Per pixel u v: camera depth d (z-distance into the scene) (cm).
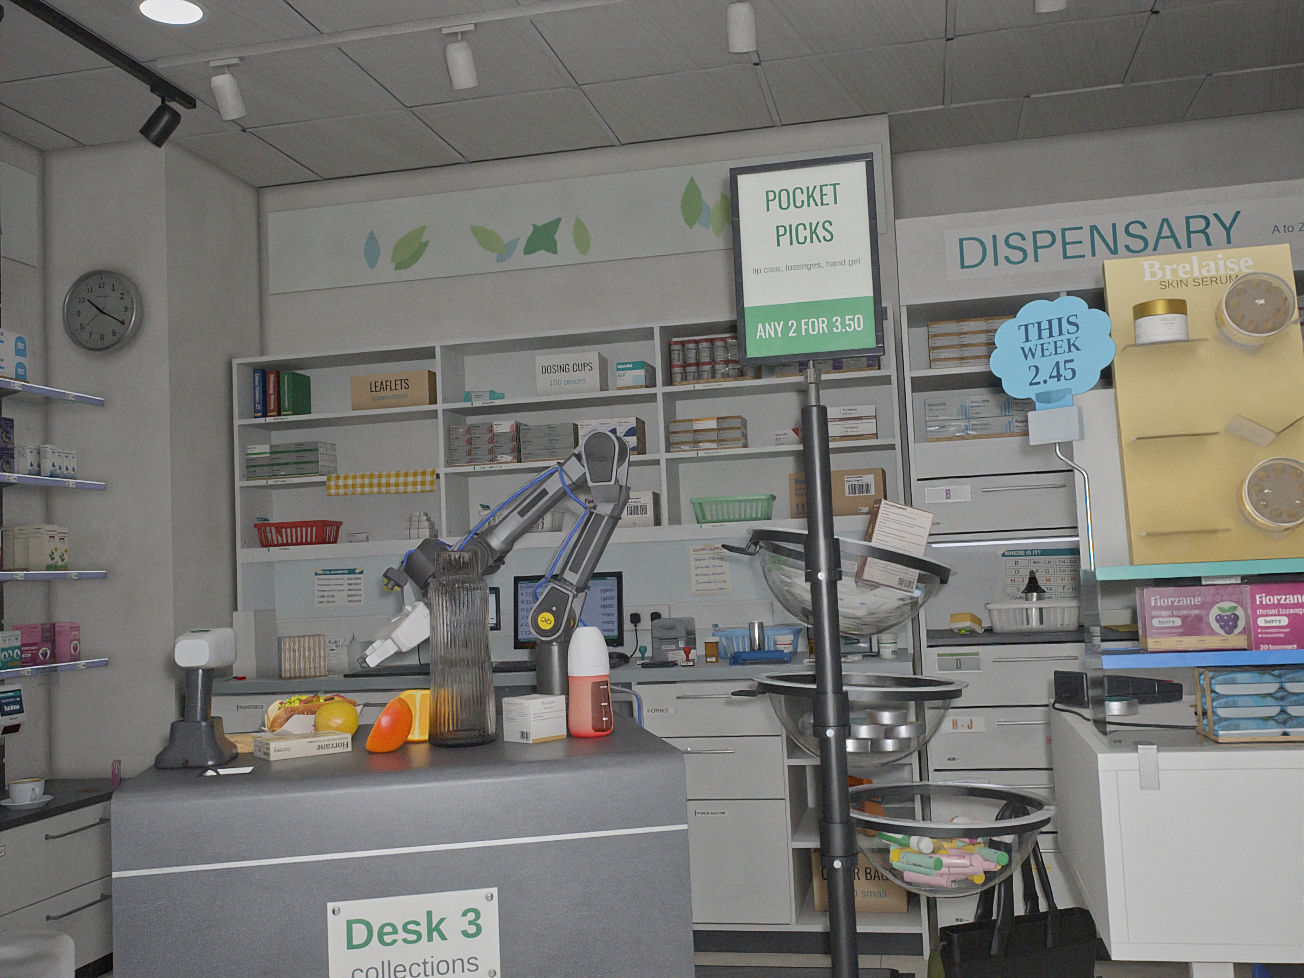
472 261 507.1
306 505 514.7
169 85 416.5
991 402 402.0
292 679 447.5
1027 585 430.7
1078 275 394.9
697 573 478.8
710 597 477.3
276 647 481.7
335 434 513.9
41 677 456.6
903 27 400.6
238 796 150.4
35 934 97.0
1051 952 293.2
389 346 483.4
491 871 155.0
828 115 475.3
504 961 154.4
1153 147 501.3
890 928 398.6
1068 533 389.8
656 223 492.0
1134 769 142.8
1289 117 491.3
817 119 479.0
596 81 432.8
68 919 396.1
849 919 179.4
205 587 473.1
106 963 421.9
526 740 176.9
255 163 499.2
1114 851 142.7
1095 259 394.0
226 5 364.5
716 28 395.0
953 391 440.9
